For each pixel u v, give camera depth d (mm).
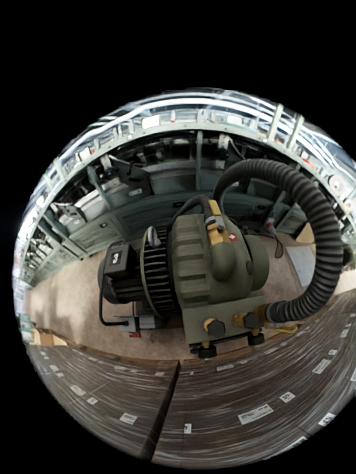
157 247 270
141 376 352
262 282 402
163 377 375
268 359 400
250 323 195
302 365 219
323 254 70
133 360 572
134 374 363
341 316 311
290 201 631
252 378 294
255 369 348
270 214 771
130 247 307
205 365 516
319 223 62
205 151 693
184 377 386
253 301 292
